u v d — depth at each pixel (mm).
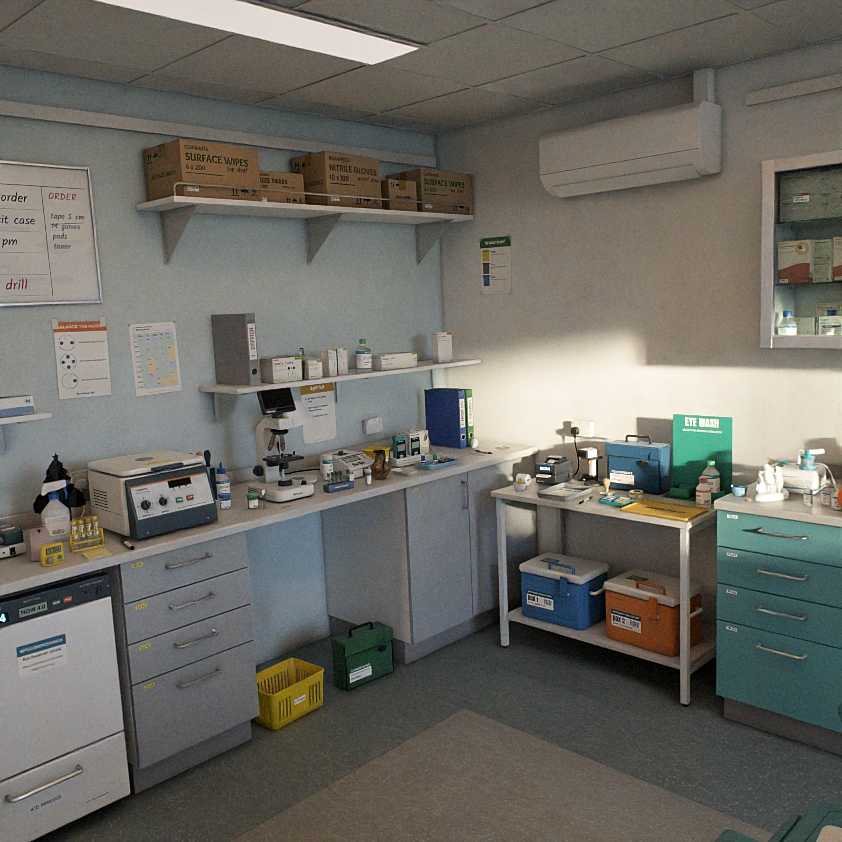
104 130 3287
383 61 3144
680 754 3048
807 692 2981
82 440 3303
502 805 2790
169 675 2942
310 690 3480
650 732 3210
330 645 4173
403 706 3507
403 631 3877
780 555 2985
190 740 3021
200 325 3647
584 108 3951
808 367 3392
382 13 2669
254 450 3892
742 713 3237
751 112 3418
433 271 4680
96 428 3341
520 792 2859
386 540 3876
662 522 3332
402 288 4515
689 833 2602
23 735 2581
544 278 4237
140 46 2889
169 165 3273
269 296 3898
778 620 3021
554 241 4166
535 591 3928
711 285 3631
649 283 3835
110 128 3301
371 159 3957
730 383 3629
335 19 2705
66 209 3196
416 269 4582
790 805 2720
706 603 3845
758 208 3448
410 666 3890
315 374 3776
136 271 3420
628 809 2737
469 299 4602
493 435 4610
